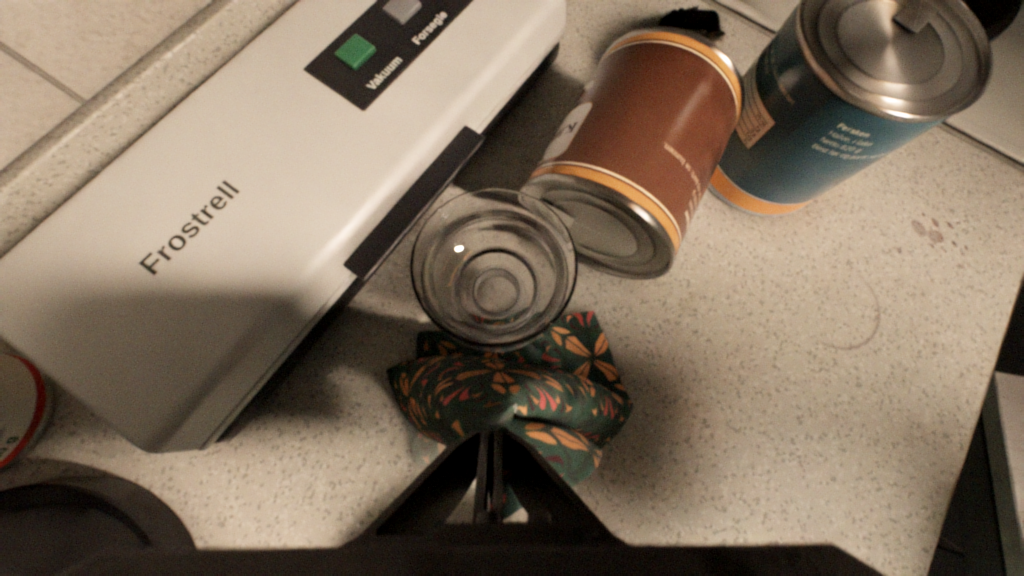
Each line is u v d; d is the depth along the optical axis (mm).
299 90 239
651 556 53
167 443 193
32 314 197
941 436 267
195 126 228
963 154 330
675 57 220
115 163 219
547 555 53
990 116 342
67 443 246
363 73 244
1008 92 350
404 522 95
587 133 214
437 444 248
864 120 203
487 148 315
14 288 199
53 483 221
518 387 147
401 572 50
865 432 266
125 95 268
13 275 200
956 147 332
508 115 313
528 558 52
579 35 350
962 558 1053
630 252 244
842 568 53
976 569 348
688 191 213
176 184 219
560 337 272
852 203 314
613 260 267
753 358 277
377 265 232
